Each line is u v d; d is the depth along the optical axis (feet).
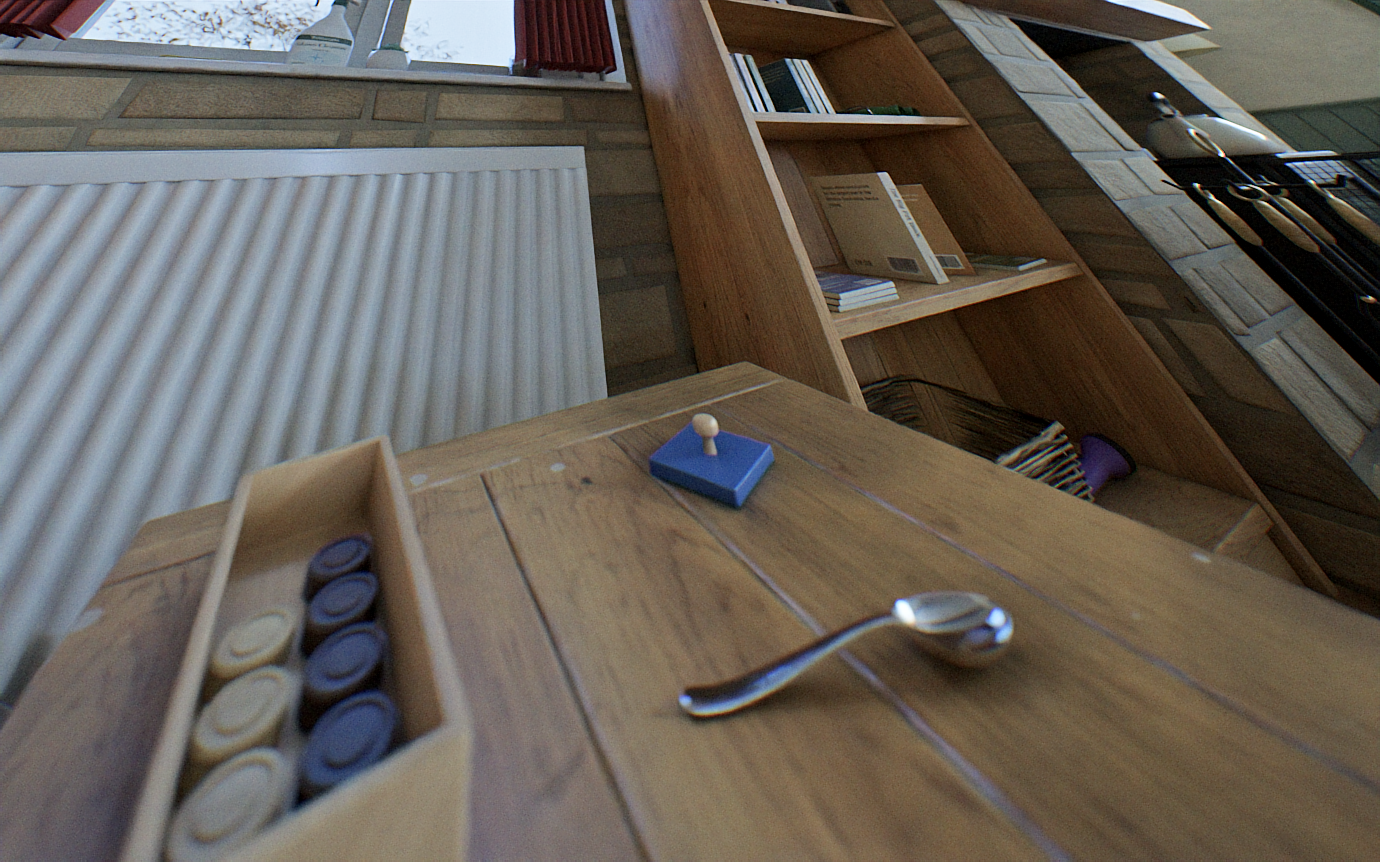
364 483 0.820
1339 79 6.423
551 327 1.756
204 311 1.426
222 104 2.111
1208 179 3.119
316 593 0.625
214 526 0.805
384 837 0.338
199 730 0.455
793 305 1.730
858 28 3.599
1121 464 2.000
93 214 1.481
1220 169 3.083
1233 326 2.054
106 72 2.028
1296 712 0.450
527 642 0.564
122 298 1.379
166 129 1.966
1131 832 0.376
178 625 0.615
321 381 1.420
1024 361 2.520
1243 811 0.384
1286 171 2.865
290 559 0.703
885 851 0.373
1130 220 2.371
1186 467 1.985
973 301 1.970
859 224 2.504
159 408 1.264
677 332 2.199
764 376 1.297
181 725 0.398
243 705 0.476
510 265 1.862
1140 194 2.591
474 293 1.735
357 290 1.617
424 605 0.503
